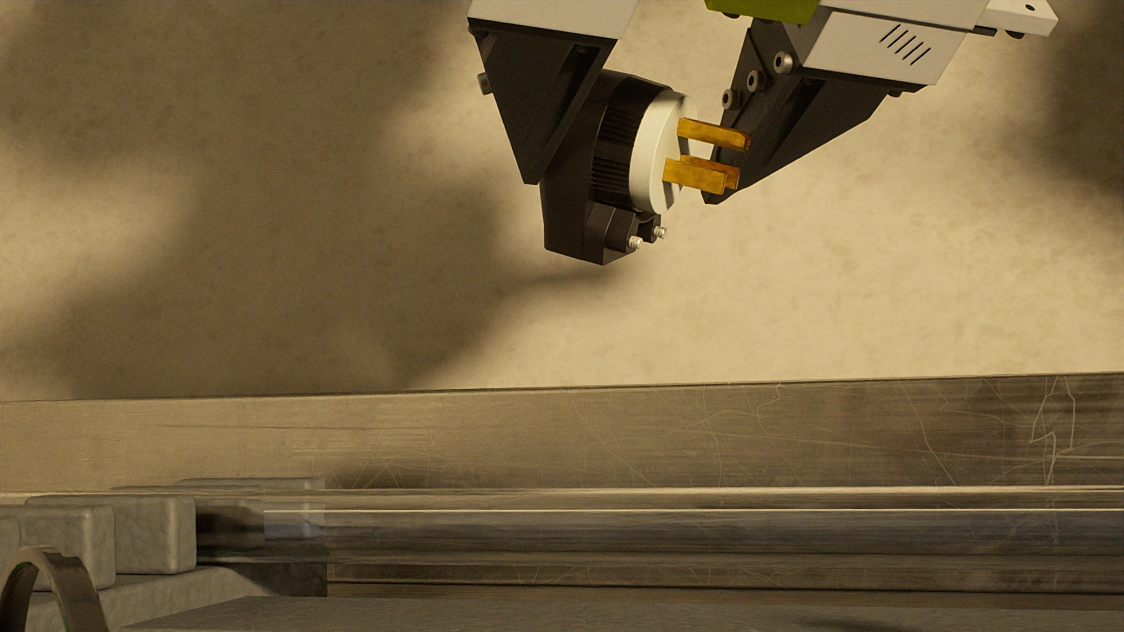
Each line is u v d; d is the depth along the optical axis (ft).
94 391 2.685
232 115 2.613
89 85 2.700
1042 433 2.072
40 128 2.730
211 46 2.627
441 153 2.494
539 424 2.290
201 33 2.634
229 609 1.881
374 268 2.527
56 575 0.656
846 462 2.151
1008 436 2.086
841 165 2.297
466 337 2.475
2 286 2.748
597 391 2.265
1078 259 2.192
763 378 2.327
